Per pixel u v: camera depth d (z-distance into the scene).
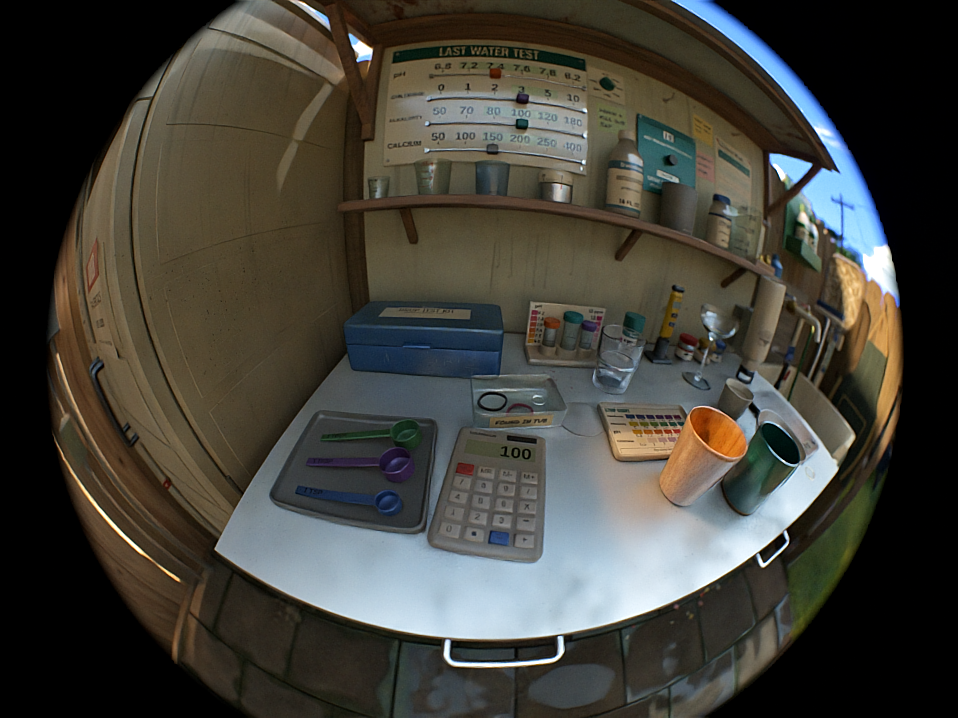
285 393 0.357
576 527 0.209
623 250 0.456
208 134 0.104
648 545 0.177
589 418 0.348
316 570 0.152
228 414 0.231
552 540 0.199
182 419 0.157
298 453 0.259
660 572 0.148
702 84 0.176
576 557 0.181
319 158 0.337
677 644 0.345
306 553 0.163
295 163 0.282
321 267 0.436
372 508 0.217
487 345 0.394
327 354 0.491
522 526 0.199
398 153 0.403
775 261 0.377
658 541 0.178
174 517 0.426
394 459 0.268
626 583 0.148
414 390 0.393
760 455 0.158
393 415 0.342
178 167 0.088
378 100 0.342
